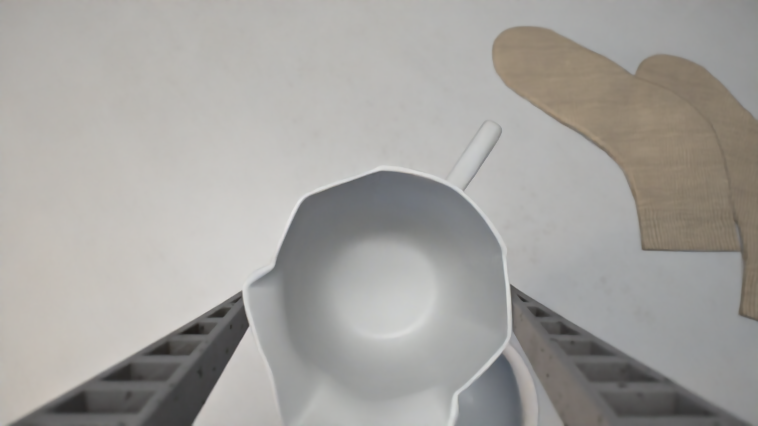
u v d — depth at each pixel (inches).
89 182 14.36
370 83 15.18
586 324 12.83
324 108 14.94
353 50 15.56
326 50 15.58
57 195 14.26
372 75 15.26
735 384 12.31
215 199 14.12
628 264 13.29
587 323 12.84
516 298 5.90
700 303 12.94
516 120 14.68
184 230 13.85
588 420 3.66
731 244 13.24
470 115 14.77
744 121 14.35
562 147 14.38
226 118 14.91
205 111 15.00
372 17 15.93
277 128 14.77
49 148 14.73
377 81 15.19
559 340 4.70
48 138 14.83
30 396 12.58
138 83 15.35
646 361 12.52
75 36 15.94
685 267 13.23
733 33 15.45
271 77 15.32
